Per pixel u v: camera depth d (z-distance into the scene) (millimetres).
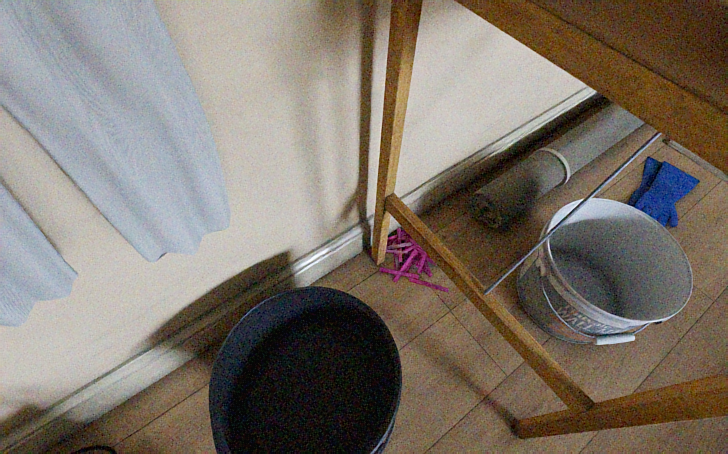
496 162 1158
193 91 365
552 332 888
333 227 854
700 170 1207
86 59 286
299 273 873
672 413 403
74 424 743
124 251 527
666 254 816
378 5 491
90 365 668
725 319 941
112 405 781
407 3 418
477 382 843
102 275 534
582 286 971
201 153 407
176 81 342
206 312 780
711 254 1041
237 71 436
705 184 1176
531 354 583
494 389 836
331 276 969
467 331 904
